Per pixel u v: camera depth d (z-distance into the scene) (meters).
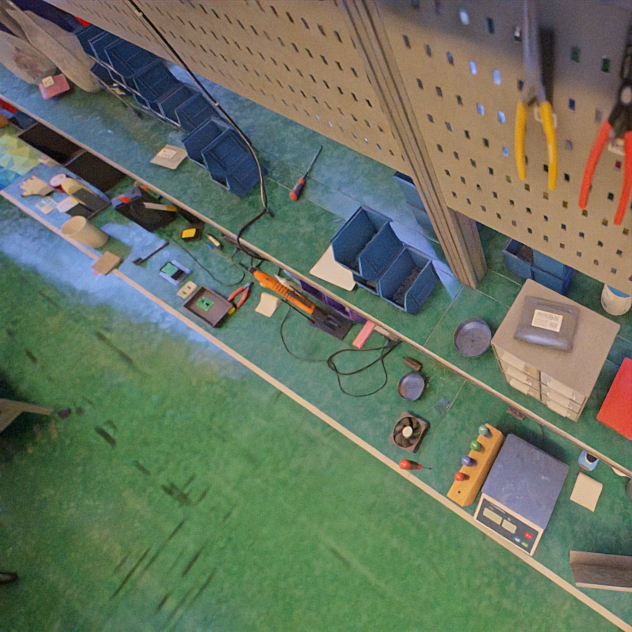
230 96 1.069
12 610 1.564
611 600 0.876
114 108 1.051
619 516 0.947
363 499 1.727
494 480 0.887
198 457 1.806
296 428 1.859
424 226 0.869
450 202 0.557
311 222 0.883
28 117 1.421
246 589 1.588
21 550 1.652
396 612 1.552
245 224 0.869
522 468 0.897
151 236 1.313
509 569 1.611
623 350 0.748
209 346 2.040
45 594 1.586
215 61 0.624
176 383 1.957
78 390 1.945
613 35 0.252
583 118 0.317
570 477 0.985
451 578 1.599
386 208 0.899
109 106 1.055
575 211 0.422
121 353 2.026
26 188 1.396
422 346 0.756
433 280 0.795
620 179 0.350
